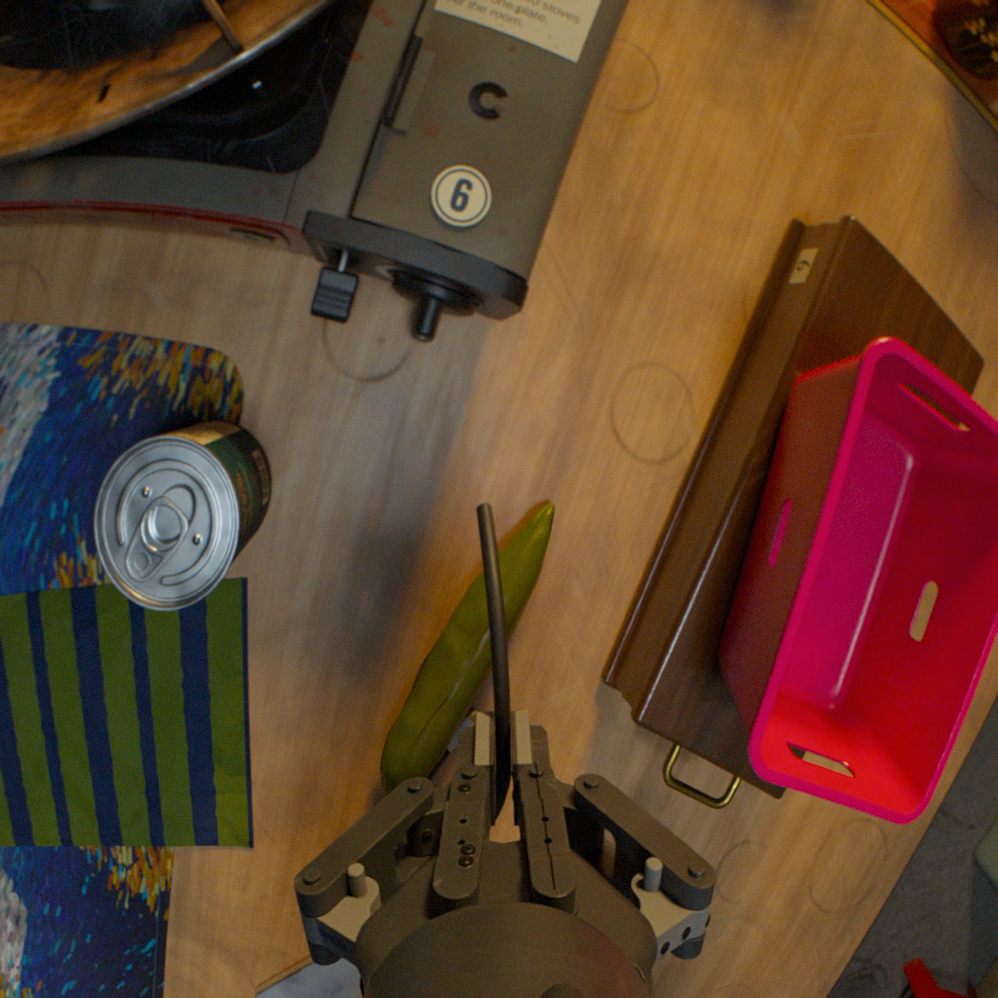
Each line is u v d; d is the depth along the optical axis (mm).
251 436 311
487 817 236
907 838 509
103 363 276
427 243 208
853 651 347
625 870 214
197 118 153
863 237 214
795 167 233
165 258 251
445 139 181
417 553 367
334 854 207
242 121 159
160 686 388
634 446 339
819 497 237
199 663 384
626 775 461
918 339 243
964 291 261
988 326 272
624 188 251
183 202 184
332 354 298
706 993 584
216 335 282
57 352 266
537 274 281
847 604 332
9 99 117
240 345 287
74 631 359
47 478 305
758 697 289
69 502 316
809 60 186
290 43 151
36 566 333
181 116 150
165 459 239
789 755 312
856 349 251
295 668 398
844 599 331
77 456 303
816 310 242
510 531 364
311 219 197
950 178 214
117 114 126
